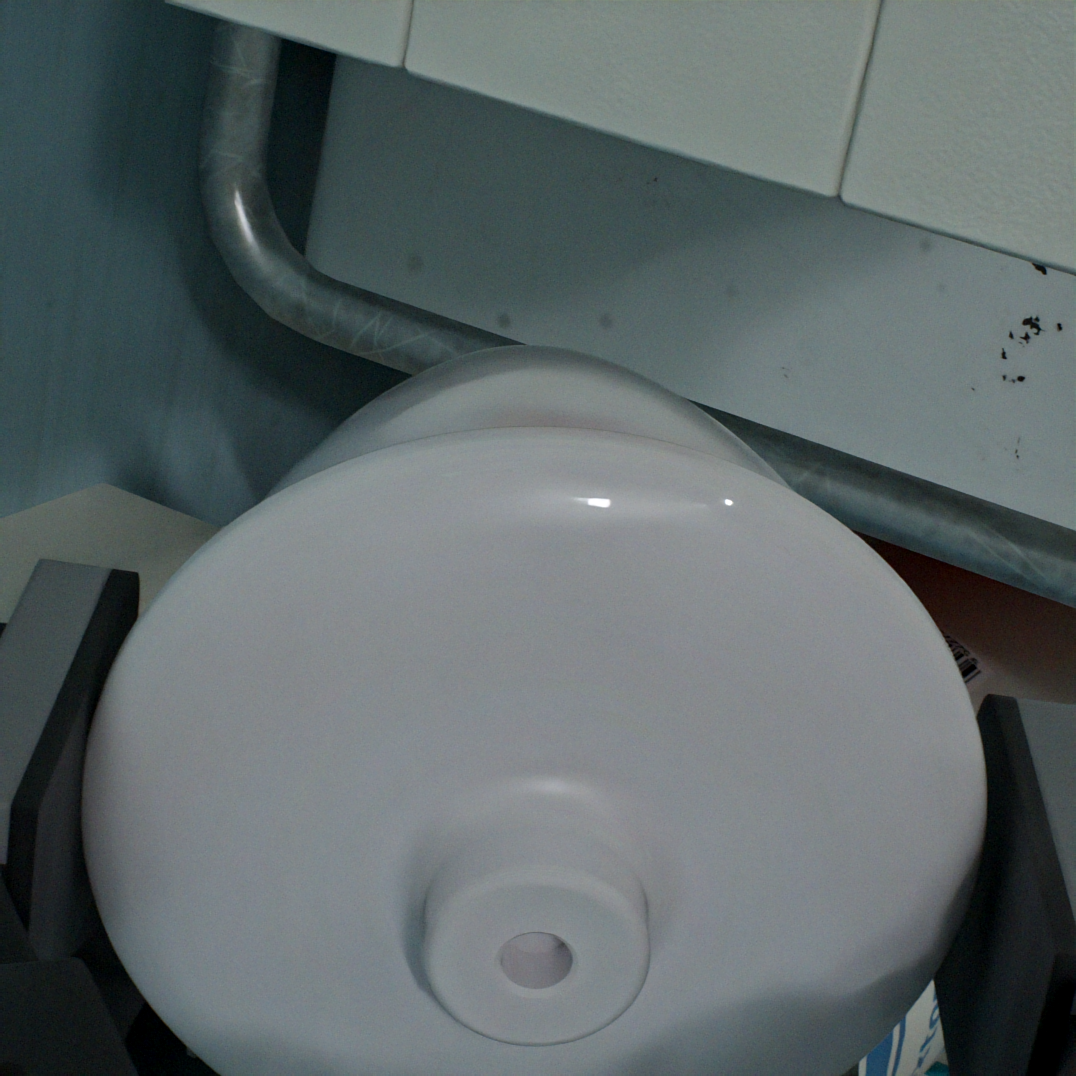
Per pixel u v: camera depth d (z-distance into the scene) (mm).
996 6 240
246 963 184
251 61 402
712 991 185
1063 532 361
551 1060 187
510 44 264
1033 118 241
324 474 172
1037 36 239
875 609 174
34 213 439
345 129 446
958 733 179
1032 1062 167
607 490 169
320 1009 185
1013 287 397
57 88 433
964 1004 189
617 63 259
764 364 419
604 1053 187
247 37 401
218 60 404
